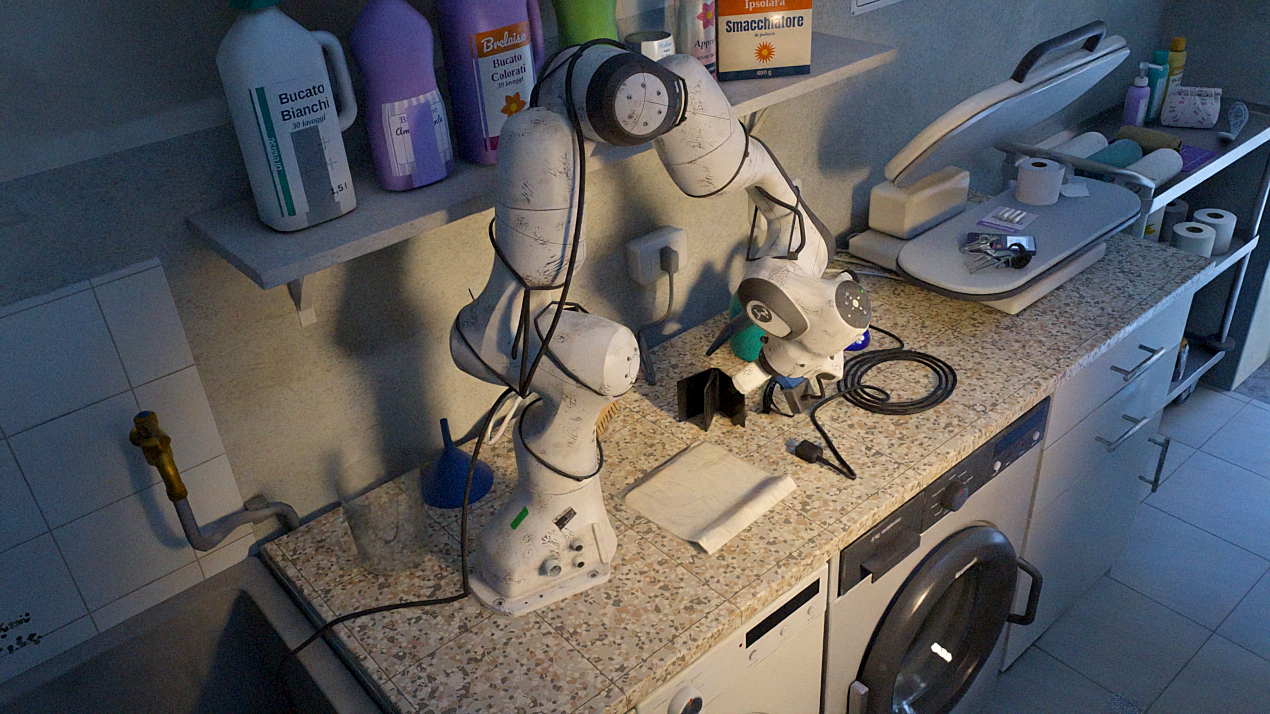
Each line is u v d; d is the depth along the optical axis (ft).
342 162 4.033
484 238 5.286
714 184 4.154
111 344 4.199
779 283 4.496
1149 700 7.304
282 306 4.671
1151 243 7.047
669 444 5.405
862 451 5.249
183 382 4.464
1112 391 6.632
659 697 4.311
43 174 3.830
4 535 4.200
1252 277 9.837
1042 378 5.717
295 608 4.697
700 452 5.306
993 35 7.754
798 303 4.505
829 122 6.827
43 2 3.632
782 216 4.663
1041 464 6.285
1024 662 7.659
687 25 5.070
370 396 5.177
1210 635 7.783
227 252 3.921
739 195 6.493
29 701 4.402
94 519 4.427
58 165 3.852
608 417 5.587
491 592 4.498
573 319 4.043
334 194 4.041
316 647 4.482
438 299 5.235
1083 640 7.805
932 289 6.067
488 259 5.353
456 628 4.370
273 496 5.014
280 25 3.710
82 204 3.956
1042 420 5.989
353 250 3.916
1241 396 10.376
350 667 4.432
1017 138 8.574
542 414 4.206
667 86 3.701
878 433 5.372
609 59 3.675
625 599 4.453
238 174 4.314
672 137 4.031
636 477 5.182
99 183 3.969
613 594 4.483
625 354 3.981
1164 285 6.533
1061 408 6.157
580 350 3.953
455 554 4.772
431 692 4.082
